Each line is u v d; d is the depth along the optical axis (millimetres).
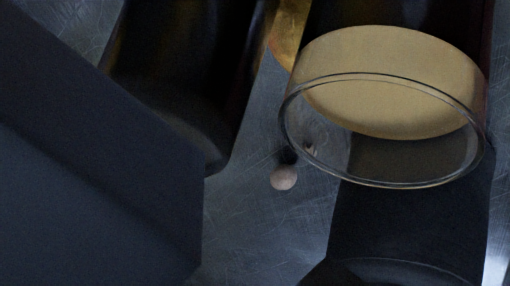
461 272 390
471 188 415
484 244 416
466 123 219
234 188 593
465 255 396
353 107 228
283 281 773
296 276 748
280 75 432
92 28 438
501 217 522
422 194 402
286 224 632
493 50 366
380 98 220
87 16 428
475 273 400
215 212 649
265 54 417
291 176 516
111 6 414
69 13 430
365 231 402
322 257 681
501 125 421
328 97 227
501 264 594
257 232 666
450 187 408
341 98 226
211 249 739
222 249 731
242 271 777
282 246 682
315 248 665
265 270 755
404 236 391
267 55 418
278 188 525
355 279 95
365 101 224
